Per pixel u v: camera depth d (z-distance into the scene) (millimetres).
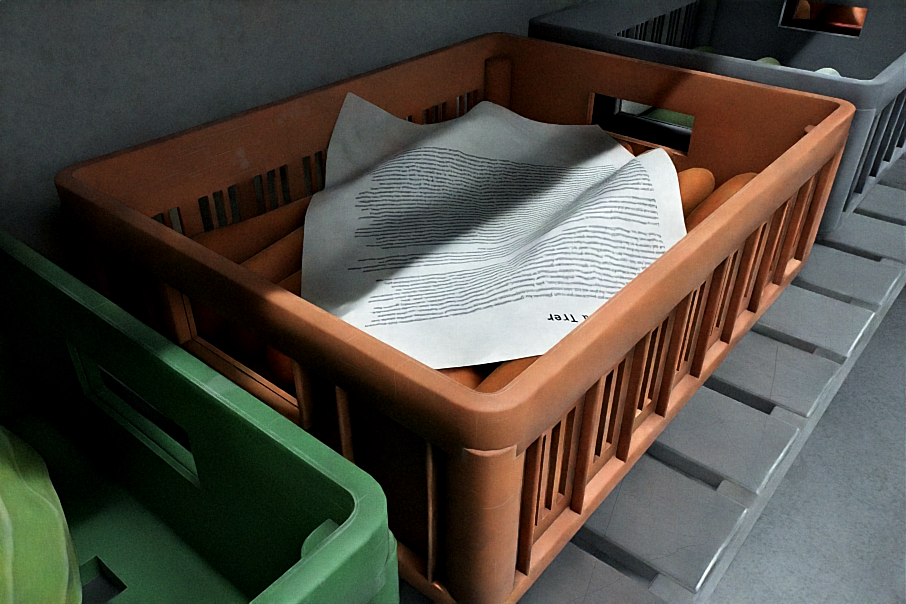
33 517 245
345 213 459
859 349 511
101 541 345
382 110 564
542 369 262
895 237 611
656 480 392
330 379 294
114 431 339
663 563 349
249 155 485
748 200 373
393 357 267
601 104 670
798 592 589
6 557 230
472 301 378
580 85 610
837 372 468
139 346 273
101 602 332
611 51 634
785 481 684
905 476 691
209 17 515
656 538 361
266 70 567
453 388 253
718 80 537
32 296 330
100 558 337
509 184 501
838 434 735
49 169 469
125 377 297
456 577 297
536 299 373
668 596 337
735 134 545
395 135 568
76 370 336
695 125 562
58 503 279
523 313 367
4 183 452
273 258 429
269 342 314
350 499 214
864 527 642
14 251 329
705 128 558
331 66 615
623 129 666
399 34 662
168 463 309
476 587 293
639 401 383
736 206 368
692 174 527
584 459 324
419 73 582
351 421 312
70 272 504
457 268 411
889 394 785
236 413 243
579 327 283
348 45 621
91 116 477
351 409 307
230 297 319
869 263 577
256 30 548
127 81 487
